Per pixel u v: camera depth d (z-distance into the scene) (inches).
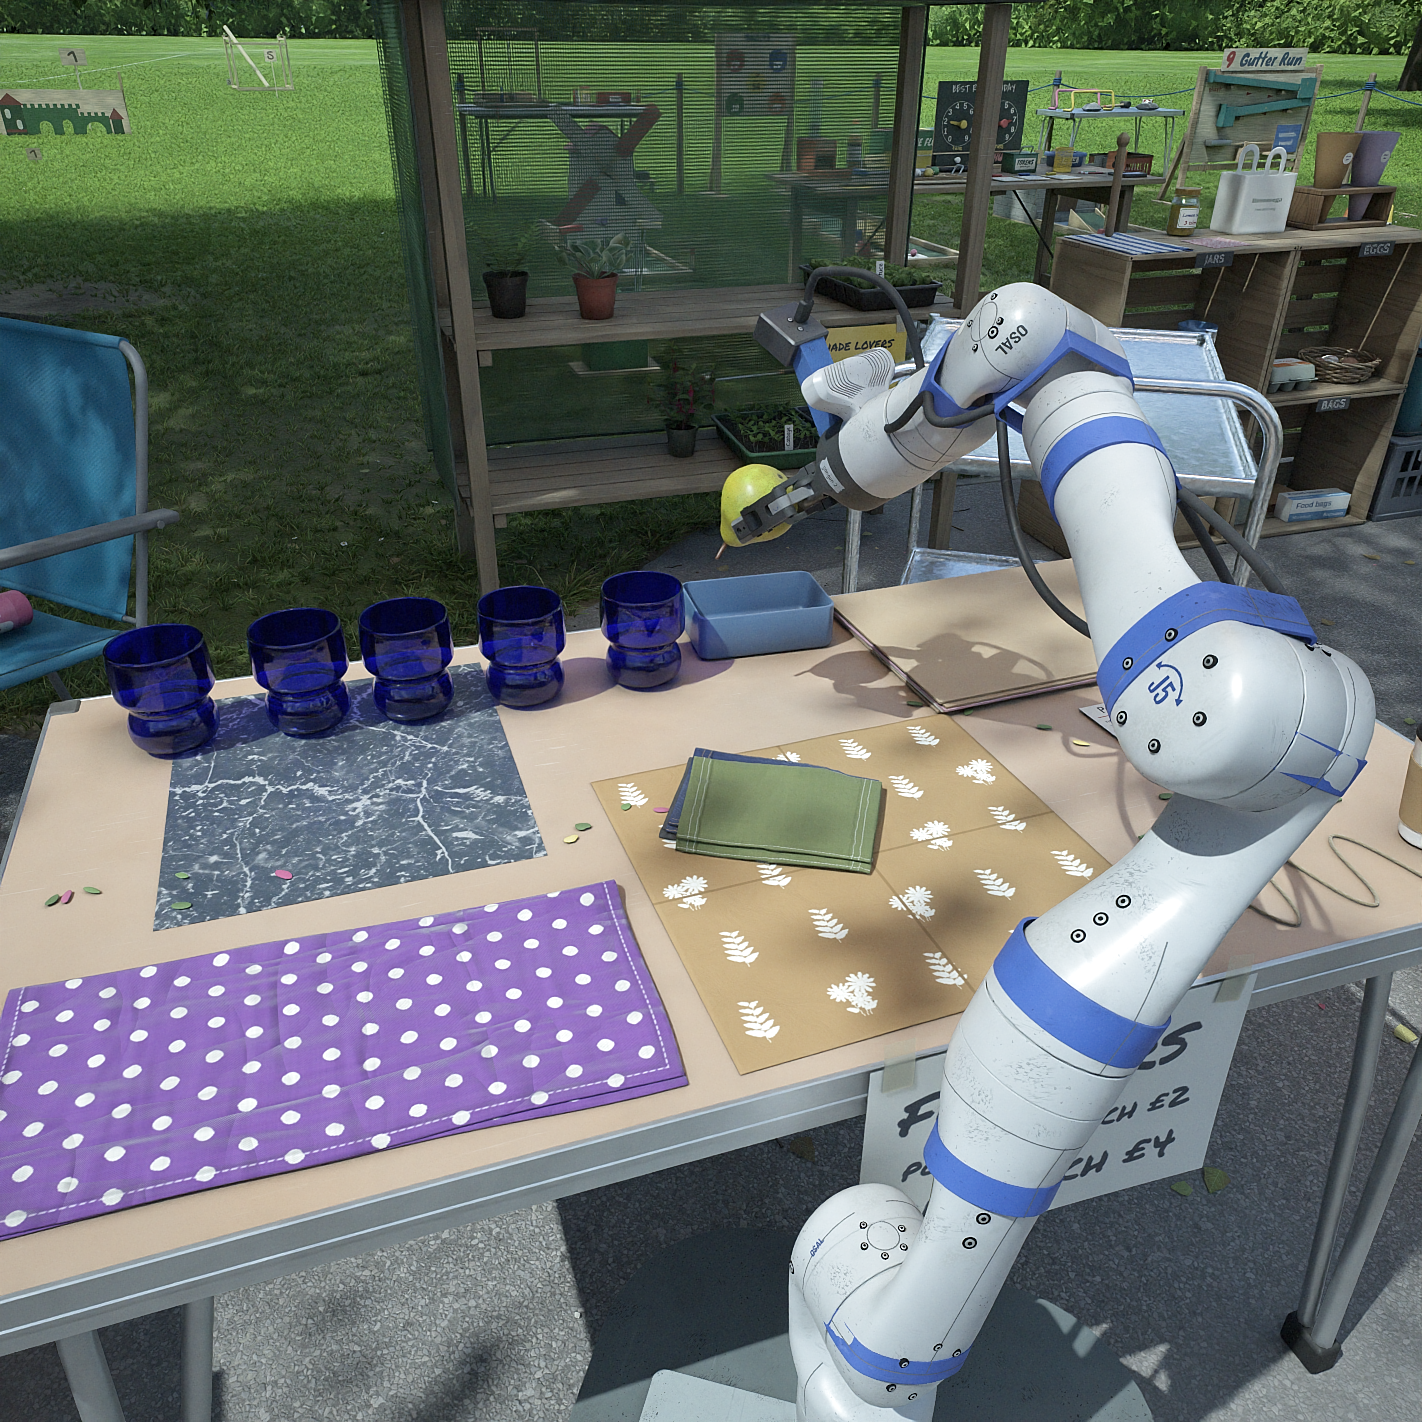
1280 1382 51.00
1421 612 118.44
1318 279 135.29
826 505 37.91
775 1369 39.21
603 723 44.52
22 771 91.70
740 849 37.14
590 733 43.88
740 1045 30.37
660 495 114.07
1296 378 127.04
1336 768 22.00
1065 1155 25.30
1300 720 21.39
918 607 52.22
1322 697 21.56
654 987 32.01
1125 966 23.96
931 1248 26.05
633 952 33.21
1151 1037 24.25
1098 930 24.48
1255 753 21.18
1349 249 134.68
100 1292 25.02
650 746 43.11
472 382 103.15
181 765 41.75
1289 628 22.07
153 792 40.33
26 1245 25.43
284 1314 53.27
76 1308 25.02
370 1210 26.44
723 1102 28.78
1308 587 123.65
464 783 40.86
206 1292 26.02
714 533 135.61
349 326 228.19
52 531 85.76
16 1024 30.74
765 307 115.35
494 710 45.26
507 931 34.01
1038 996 24.32
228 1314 53.30
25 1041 30.25
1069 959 24.42
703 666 48.57
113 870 36.61
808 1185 59.28
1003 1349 39.87
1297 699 21.22
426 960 32.94
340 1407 49.76
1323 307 137.38
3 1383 50.69
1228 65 367.07
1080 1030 23.94
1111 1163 35.13
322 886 35.92
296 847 37.62
